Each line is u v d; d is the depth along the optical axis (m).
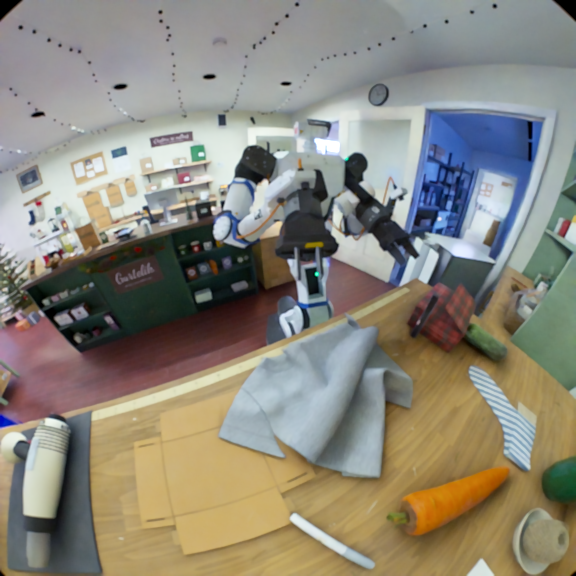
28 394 0.767
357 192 0.448
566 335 0.223
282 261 1.978
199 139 2.274
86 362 1.209
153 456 0.208
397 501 0.158
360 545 0.116
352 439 0.242
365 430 0.250
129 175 2.040
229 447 0.239
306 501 0.176
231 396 0.314
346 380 0.288
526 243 0.776
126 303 1.358
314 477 0.205
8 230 1.146
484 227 4.640
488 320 0.510
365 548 0.112
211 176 2.736
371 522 0.141
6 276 1.134
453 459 0.185
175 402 0.296
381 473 0.197
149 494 0.157
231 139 2.500
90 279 1.075
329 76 1.234
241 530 0.139
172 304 1.613
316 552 0.116
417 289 0.581
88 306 1.257
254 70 1.117
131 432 0.233
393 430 0.250
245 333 1.600
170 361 1.334
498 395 0.246
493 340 0.318
